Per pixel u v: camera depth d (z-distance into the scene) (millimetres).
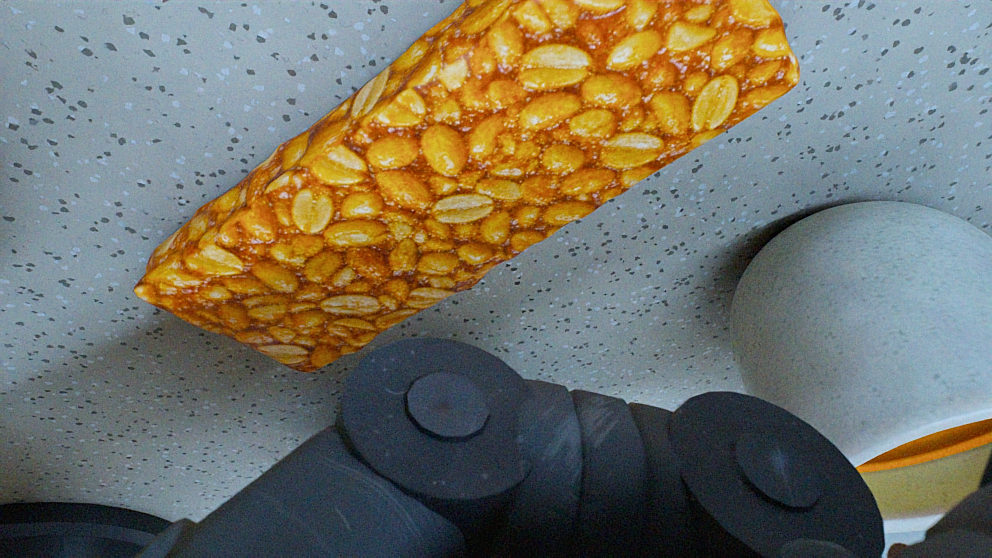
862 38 120
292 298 131
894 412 113
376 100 105
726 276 168
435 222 121
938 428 109
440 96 101
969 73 130
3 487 199
